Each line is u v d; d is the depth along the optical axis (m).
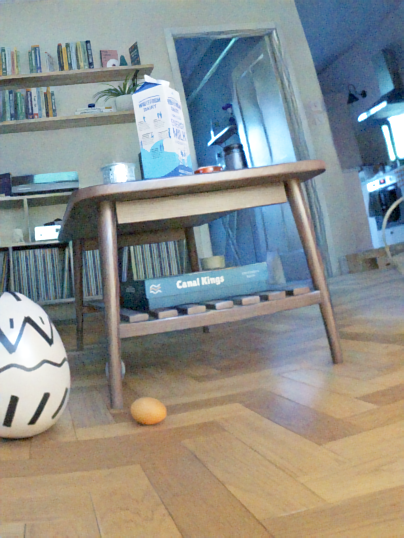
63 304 3.244
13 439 0.699
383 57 5.574
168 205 0.998
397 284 1.869
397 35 5.457
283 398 0.705
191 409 0.752
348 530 0.302
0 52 3.699
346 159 6.408
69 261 3.124
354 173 4.263
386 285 1.939
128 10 4.029
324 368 0.831
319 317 1.506
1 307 0.756
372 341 0.948
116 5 4.046
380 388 0.619
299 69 3.836
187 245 1.758
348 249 3.326
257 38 4.586
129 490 0.462
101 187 0.930
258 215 4.346
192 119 6.745
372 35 5.969
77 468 0.550
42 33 3.962
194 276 1.007
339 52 6.626
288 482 0.404
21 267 2.998
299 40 3.927
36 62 3.658
